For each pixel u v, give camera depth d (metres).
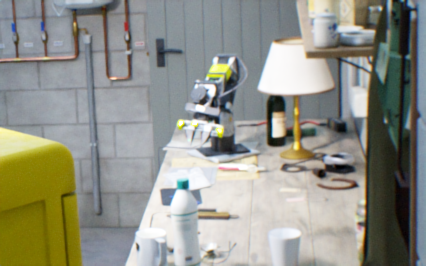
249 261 3.239
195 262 3.145
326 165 4.091
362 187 3.883
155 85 6.130
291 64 4.181
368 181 2.800
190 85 6.095
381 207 2.743
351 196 3.789
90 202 6.510
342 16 3.327
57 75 6.373
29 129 6.476
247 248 3.349
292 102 6.017
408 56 2.450
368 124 2.762
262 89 4.264
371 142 2.726
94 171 6.383
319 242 3.358
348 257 3.215
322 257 3.230
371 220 2.753
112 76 6.319
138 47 6.254
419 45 1.513
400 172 2.389
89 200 6.508
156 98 6.145
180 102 6.126
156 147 6.207
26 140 2.886
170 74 6.101
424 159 1.489
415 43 2.133
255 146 4.535
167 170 4.276
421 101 1.505
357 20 3.296
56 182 2.849
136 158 6.403
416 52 2.136
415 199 2.199
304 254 3.265
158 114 6.163
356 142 4.497
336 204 3.713
